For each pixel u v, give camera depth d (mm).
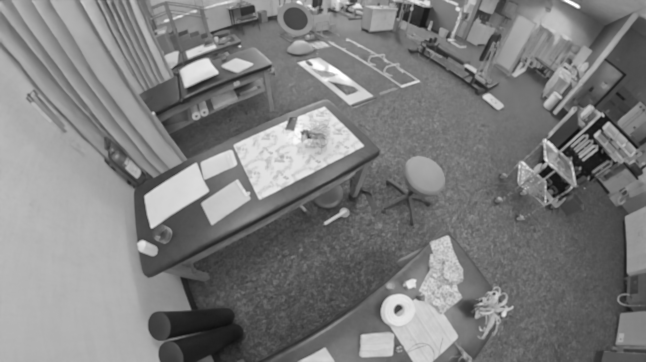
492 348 1147
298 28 4376
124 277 816
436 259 1017
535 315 1237
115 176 1154
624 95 2140
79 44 541
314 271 1670
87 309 467
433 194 1525
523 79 4717
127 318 662
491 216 1957
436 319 826
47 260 386
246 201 1208
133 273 914
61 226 523
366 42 4551
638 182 1658
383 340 769
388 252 1771
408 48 4567
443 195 2121
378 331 816
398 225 1924
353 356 746
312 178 1319
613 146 1011
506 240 1773
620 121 1667
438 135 2678
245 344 1272
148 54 2048
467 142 2638
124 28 1621
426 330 797
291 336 1343
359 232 1884
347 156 1428
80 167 783
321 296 1547
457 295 874
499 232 1836
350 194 2047
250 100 2987
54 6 344
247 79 2225
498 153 2554
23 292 237
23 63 369
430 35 5657
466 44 5750
